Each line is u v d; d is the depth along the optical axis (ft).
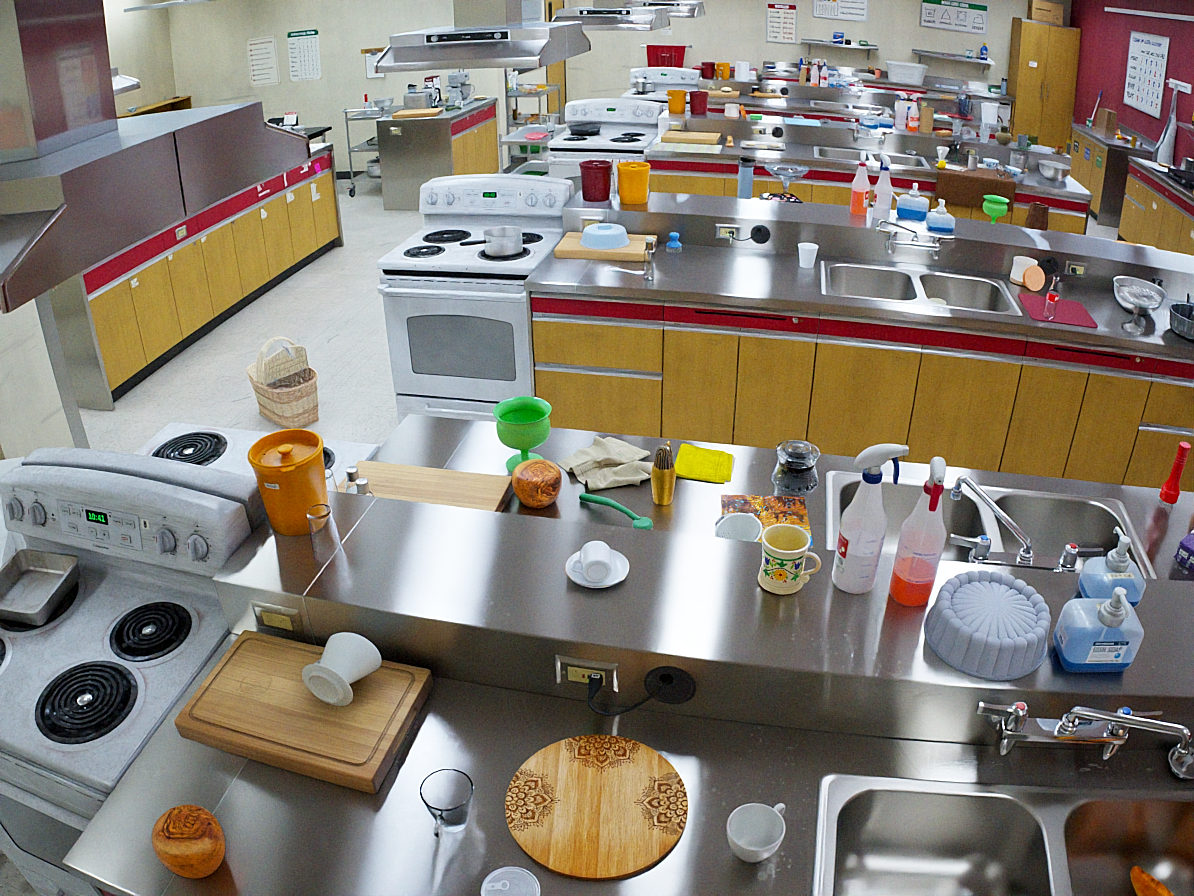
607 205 13.309
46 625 5.607
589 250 12.394
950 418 11.366
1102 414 10.778
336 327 18.424
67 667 5.253
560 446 7.834
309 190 21.621
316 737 4.707
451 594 5.317
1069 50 32.830
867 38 36.769
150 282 15.997
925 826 4.564
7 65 4.058
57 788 4.762
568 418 12.696
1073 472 11.301
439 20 27.927
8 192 3.800
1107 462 11.094
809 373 11.525
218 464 7.634
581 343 12.051
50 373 11.780
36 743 4.630
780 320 11.249
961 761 4.614
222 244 18.264
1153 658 4.540
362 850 4.198
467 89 27.429
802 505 6.958
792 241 12.691
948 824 4.524
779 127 20.706
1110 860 4.396
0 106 4.206
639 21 19.466
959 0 34.725
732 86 28.938
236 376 16.401
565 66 39.765
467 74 27.430
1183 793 4.153
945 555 7.269
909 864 4.643
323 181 22.251
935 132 20.687
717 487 7.216
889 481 7.244
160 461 6.078
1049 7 32.473
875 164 18.825
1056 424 11.023
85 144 4.545
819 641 4.893
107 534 5.831
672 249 12.696
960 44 35.781
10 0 3.844
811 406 11.757
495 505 6.776
